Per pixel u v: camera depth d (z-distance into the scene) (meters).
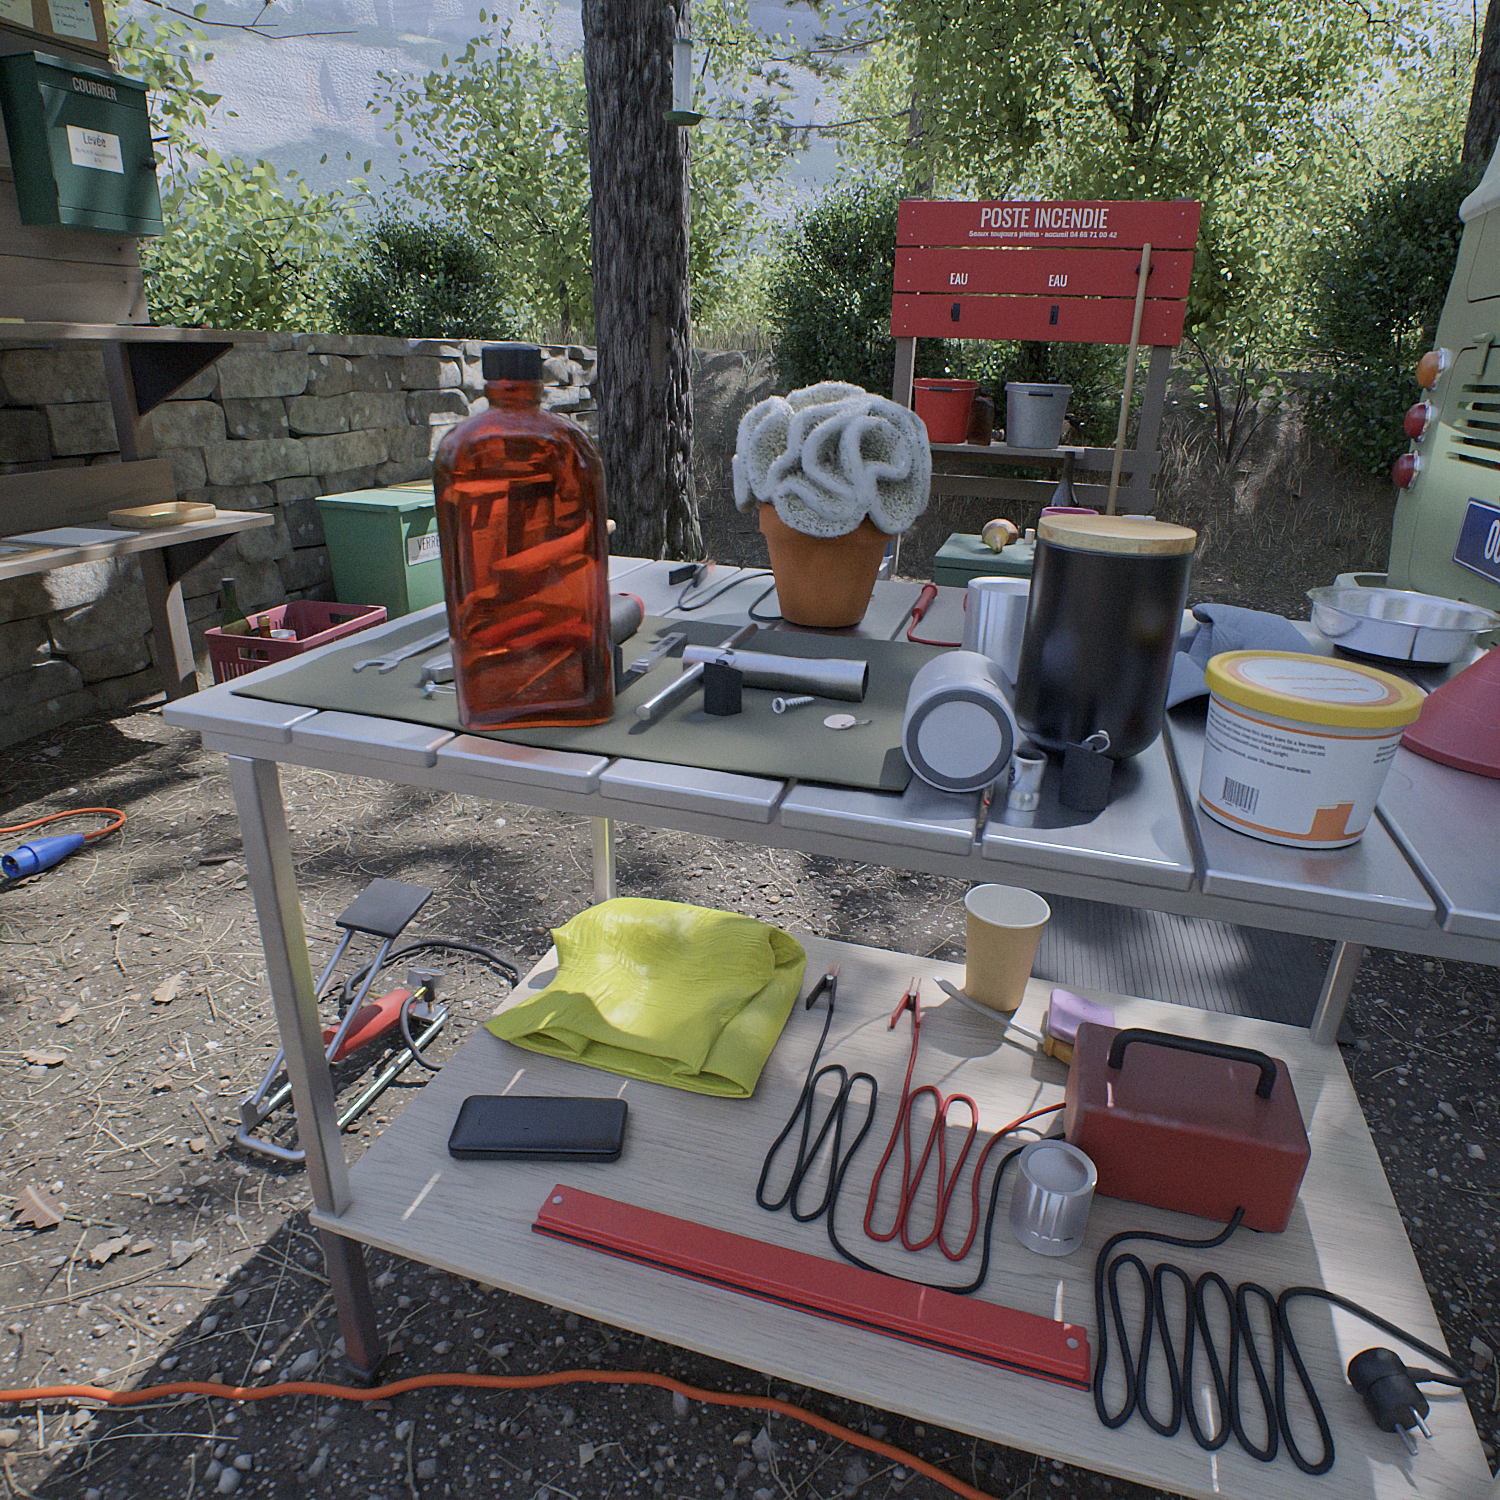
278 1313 0.913
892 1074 0.957
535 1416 0.832
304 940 0.694
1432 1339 0.691
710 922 1.125
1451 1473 0.600
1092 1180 0.751
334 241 4.833
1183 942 1.551
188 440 2.563
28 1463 0.767
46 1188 1.021
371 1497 0.762
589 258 6.673
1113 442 4.746
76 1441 0.787
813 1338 0.689
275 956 0.682
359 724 0.584
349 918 1.220
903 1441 0.821
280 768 2.119
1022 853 0.466
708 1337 0.688
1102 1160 0.794
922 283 3.835
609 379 3.917
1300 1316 0.710
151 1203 1.019
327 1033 1.173
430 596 3.001
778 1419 0.837
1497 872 0.447
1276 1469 0.604
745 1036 0.961
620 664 0.636
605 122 3.600
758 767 0.533
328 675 0.662
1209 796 0.494
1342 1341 0.690
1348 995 0.987
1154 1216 0.798
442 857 1.774
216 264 4.649
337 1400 0.835
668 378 3.919
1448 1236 1.029
